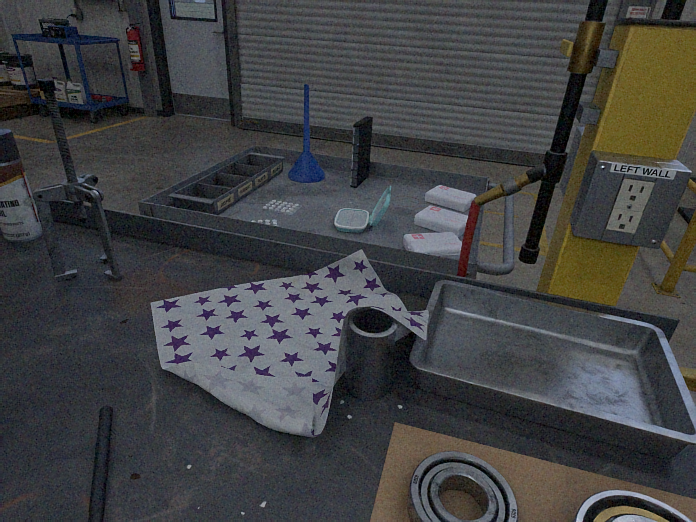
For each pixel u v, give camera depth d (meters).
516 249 2.903
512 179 0.687
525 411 0.526
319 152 4.633
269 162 1.518
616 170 0.551
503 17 4.085
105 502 0.426
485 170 4.373
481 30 4.182
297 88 4.947
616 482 0.470
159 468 0.459
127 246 0.865
